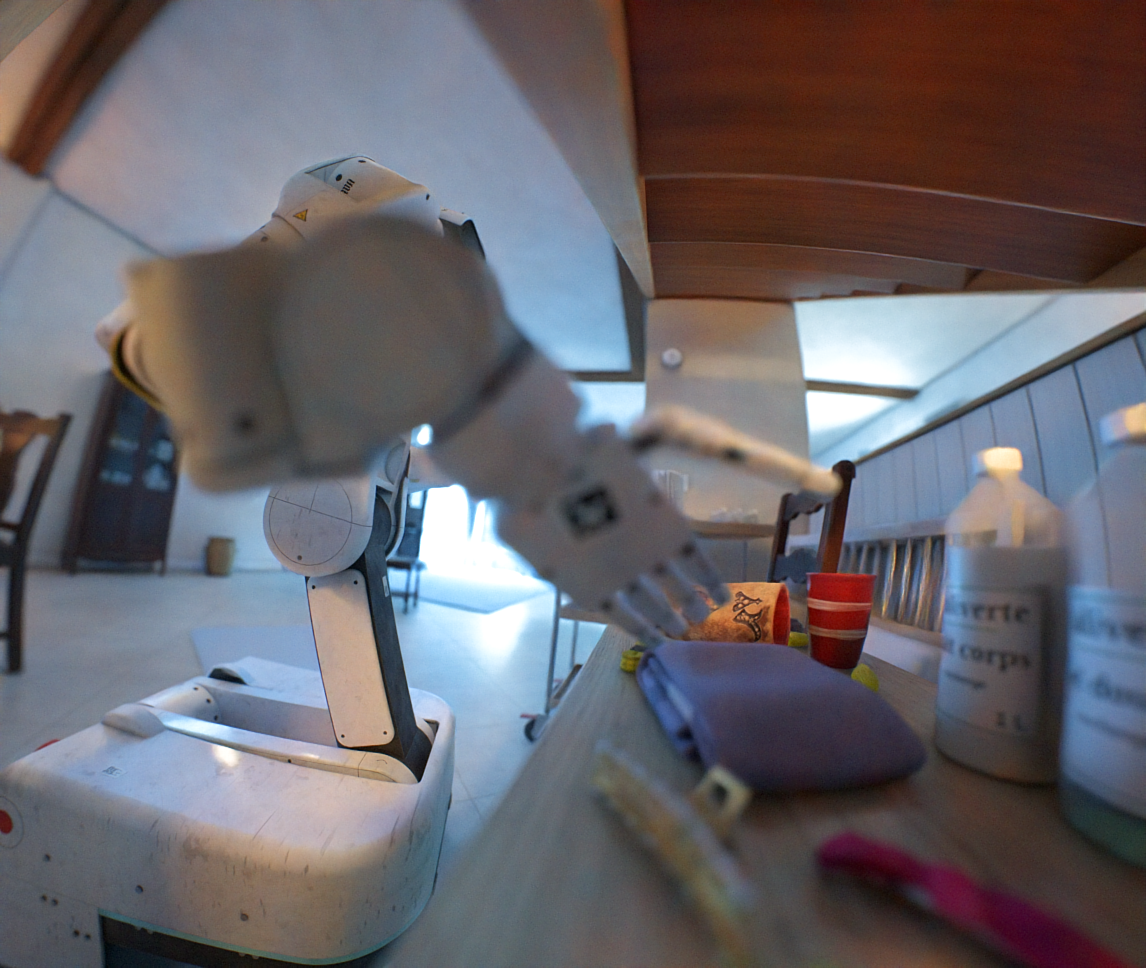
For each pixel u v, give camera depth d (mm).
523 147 1561
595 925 90
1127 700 83
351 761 411
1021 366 1900
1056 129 122
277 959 214
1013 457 182
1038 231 300
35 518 741
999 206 294
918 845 107
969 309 1948
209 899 216
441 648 2147
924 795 140
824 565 624
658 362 1979
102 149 1202
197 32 837
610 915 94
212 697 499
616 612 226
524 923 89
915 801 137
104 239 1712
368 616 480
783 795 163
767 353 1842
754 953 75
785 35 135
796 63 148
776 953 74
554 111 145
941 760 169
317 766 394
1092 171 132
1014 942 51
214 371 102
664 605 232
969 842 101
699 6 131
